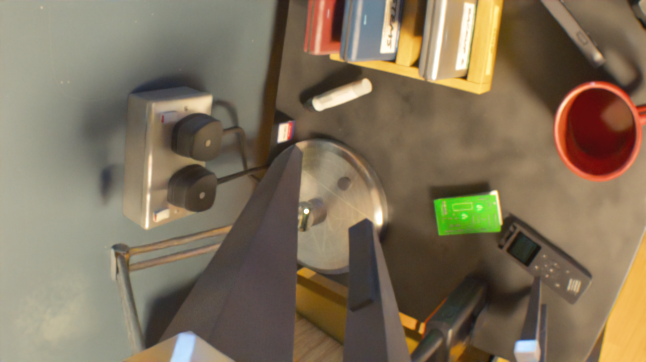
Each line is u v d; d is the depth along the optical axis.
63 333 0.597
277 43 0.731
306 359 0.646
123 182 0.600
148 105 0.544
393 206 0.598
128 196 0.598
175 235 0.698
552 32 0.441
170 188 0.586
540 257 0.476
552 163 0.466
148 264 0.504
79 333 0.617
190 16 0.596
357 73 0.597
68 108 0.513
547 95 0.457
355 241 0.148
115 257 0.476
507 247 0.500
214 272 0.098
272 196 0.115
